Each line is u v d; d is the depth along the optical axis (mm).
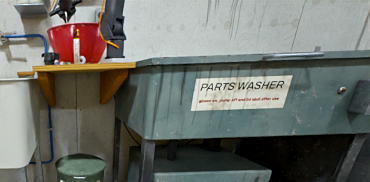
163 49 1127
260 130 680
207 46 1122
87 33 768
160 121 670
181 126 675
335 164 837
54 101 1102
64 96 1209
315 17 1077
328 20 1081
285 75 624
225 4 1059
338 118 666
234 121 670
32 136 873
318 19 1080
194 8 1064
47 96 986
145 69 673
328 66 616
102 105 1226
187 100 648
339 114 662
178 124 673
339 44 1118
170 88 637
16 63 1151
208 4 1058
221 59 596
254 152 1203
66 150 1319
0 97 664
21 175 790
